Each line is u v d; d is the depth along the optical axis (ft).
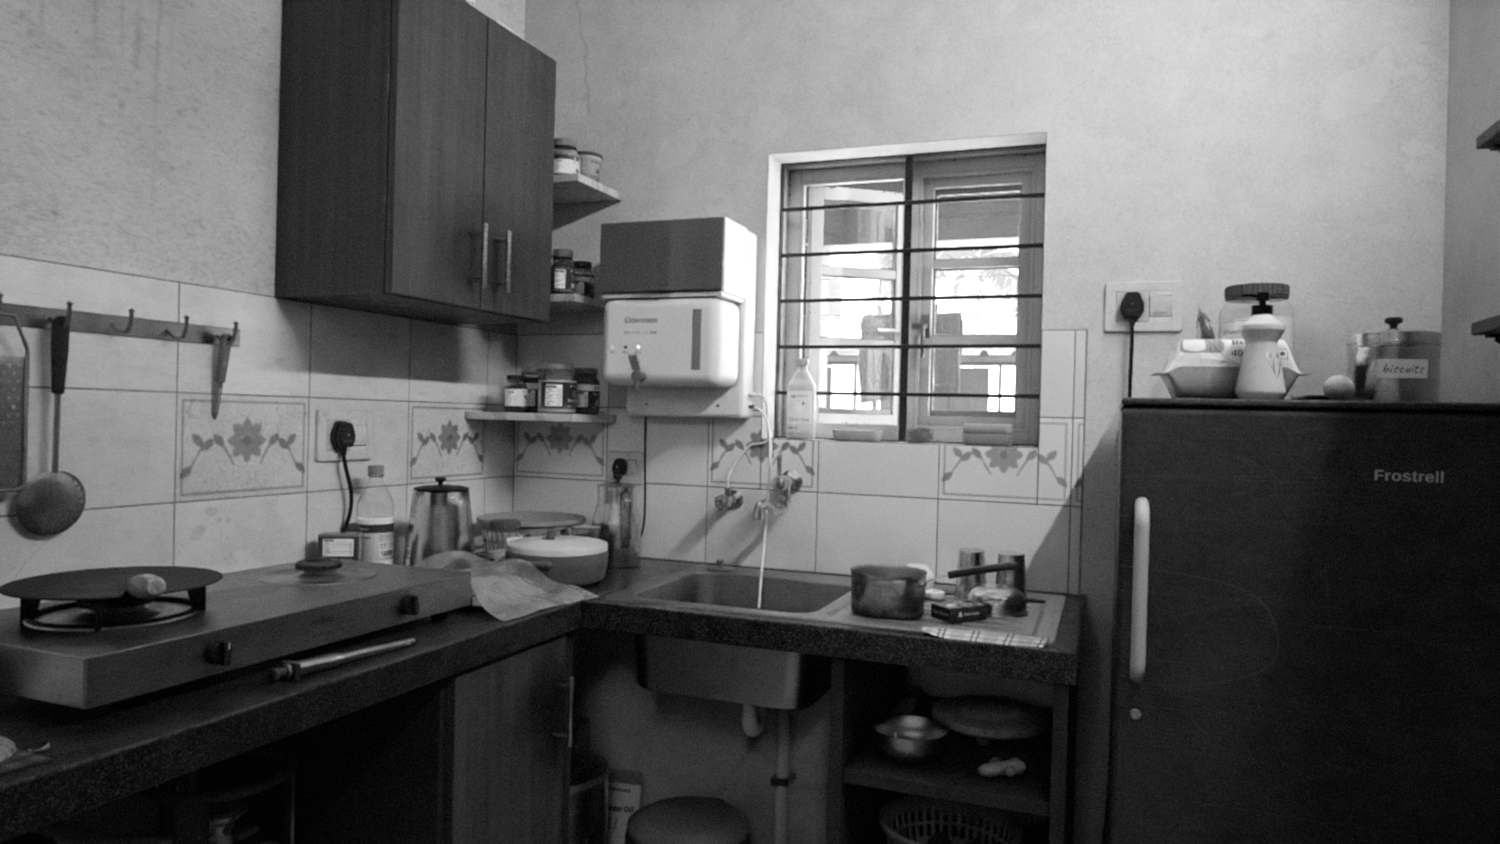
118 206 5.181
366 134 5.893
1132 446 4.944
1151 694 4.907
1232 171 6.573
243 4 5.884
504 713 5.512
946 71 7.288
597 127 8.395
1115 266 6.846
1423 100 6.166
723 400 7.638
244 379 5.963
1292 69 6.441
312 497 6.500
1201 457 4.826
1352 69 6.312
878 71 7.481
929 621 5.934
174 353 5.510
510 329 8.600
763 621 5.748
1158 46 6.746
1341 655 4.599
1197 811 4.826
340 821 5.308
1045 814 5.285
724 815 6.674
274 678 4.148
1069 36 6.964
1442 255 6.127
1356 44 6.304
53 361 4.778
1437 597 4.457
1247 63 6.540
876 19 7.488
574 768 6.951
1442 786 4.446
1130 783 4.941
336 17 5.984
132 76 5.232
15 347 4.701
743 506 7.874
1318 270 6.382
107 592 4.065
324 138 6.016
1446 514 4.445
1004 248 7.436
